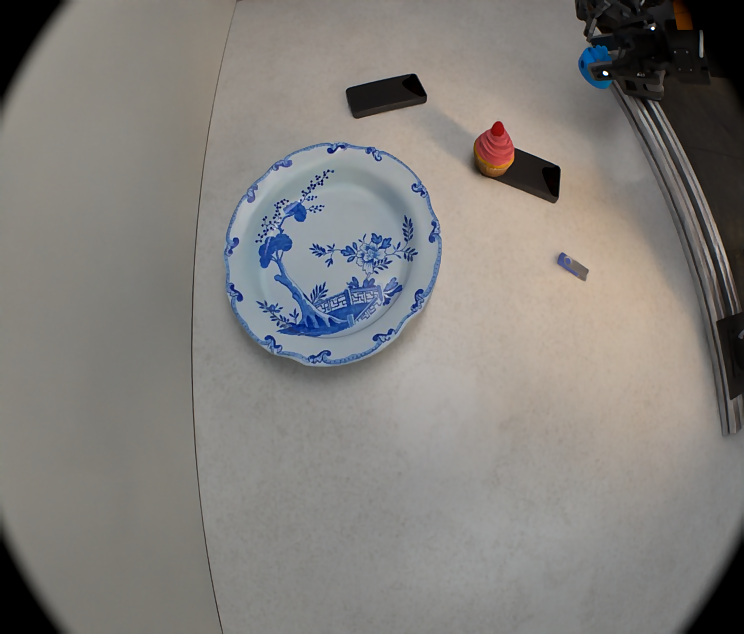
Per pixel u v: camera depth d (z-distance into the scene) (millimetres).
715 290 464
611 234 540
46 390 218
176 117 501
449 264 537
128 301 368
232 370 511
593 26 352
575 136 599
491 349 501
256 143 620
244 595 423
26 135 187
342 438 480
